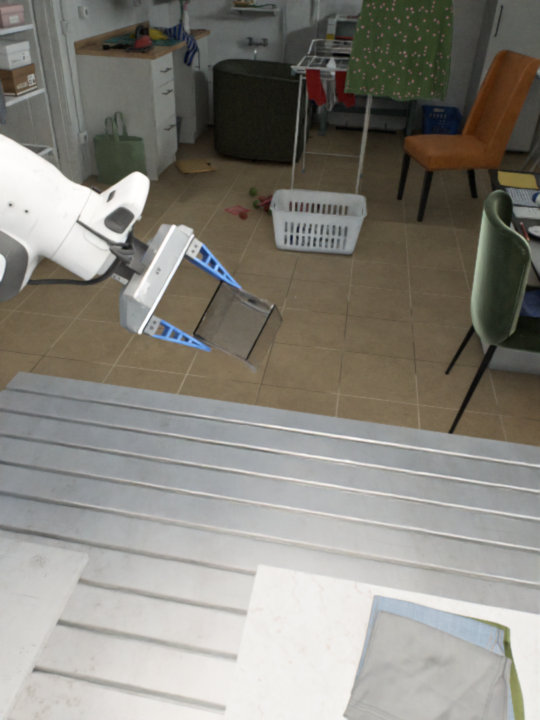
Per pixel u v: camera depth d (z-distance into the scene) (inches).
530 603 30.95
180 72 203.33
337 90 139.59
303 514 35.80
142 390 44.64
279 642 28.73
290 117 186.72
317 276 131.74
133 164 172.43
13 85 112.32
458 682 26.44
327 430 41.59
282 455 39.90
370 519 35.19
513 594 31.36
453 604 30.72
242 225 154.51
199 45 205.03
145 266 24.17
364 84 125.63
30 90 117.80
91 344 106.61
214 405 43.45
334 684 27.17
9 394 43.73
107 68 165.19
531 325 79.10
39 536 33.98
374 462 39.14
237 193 174.44
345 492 36.88
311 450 39.88
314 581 31.57
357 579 31.80
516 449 40.62
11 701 25.63
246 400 94.87
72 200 23.53
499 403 96.35
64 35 157.65
